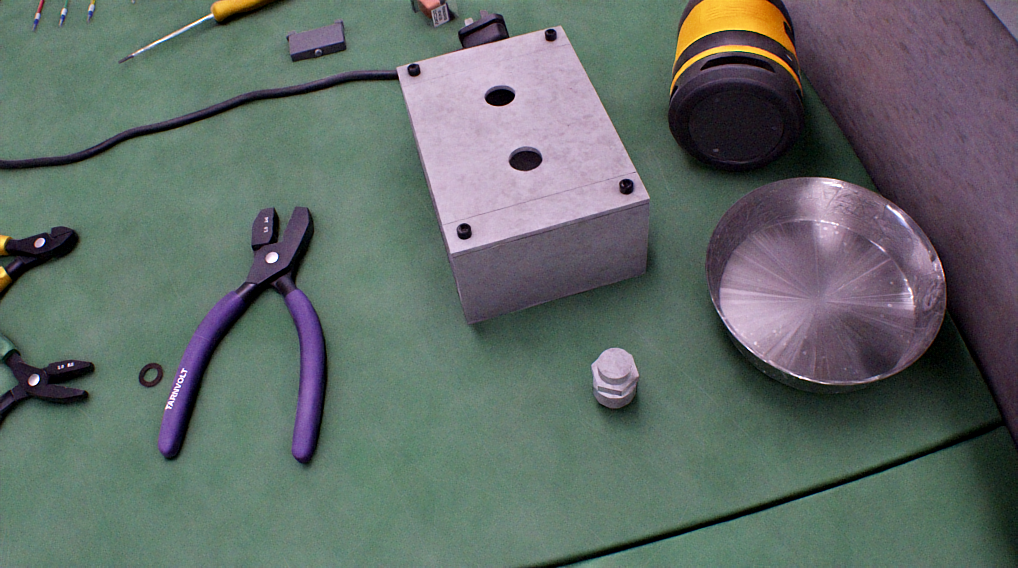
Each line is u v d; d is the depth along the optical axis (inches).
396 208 23.95
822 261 20.76
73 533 19.03
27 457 20.41
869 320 19.60
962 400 18.51
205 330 21.47
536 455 19.16
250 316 22.31
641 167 23.85
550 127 21.07
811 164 23.27
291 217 23.50
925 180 21.25
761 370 19.11
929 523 16.93
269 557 18.33
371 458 19.55
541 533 18.06
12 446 20.64
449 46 27.88
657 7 28.01
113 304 23.09
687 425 19.15
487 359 20.78
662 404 19.54
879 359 18.96
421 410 20.15
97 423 20.83
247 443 20.10
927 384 18.90
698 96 21.27
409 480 19.13
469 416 19.92
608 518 18.08
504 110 21.60
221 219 24.49
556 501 18.45
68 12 32.58
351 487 19.17
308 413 19.75
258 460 19.80
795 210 21.41
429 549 18.11
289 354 21.48
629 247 20.66
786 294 20.33
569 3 28.59
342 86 27.31
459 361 20.83
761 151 22.37
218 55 29.18
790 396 19.24
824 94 26.21
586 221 19.45
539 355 20.68
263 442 20.07
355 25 29.18
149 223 24.76
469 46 26.31
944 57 18.86
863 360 19.01
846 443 18.35
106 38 30.93
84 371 21.53
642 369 20.14
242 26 30.03
